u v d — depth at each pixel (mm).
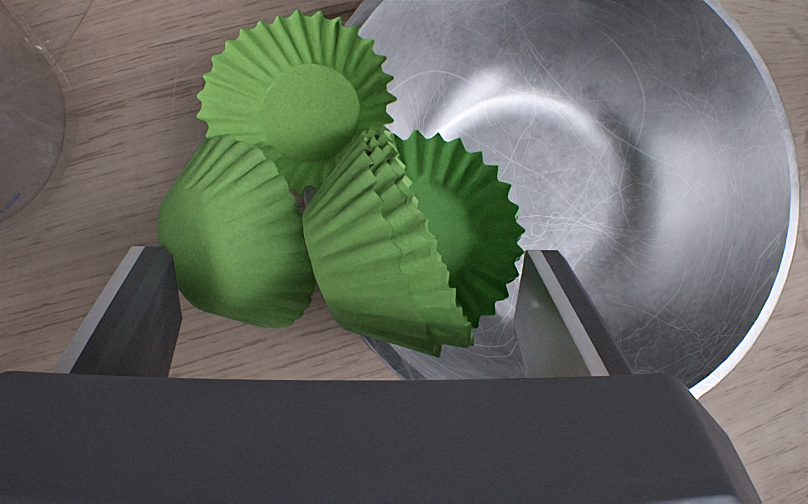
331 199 125
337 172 129
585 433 82
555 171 285
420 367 212
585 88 282
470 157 149
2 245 262
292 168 169
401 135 271
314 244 125
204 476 73
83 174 268
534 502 73
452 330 125
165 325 140
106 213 267
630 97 277
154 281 134
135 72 273
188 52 276
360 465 76
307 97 174
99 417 79
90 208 267
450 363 238
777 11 306
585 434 82
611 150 287
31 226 264
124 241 267
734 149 249
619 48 266
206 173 145
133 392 84
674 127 270
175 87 274
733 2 303
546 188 284
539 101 287
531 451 79
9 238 262
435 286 117
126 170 269
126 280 131
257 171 143
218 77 161
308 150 174
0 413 78
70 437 76
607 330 122
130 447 76
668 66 259
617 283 278
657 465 77
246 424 80
